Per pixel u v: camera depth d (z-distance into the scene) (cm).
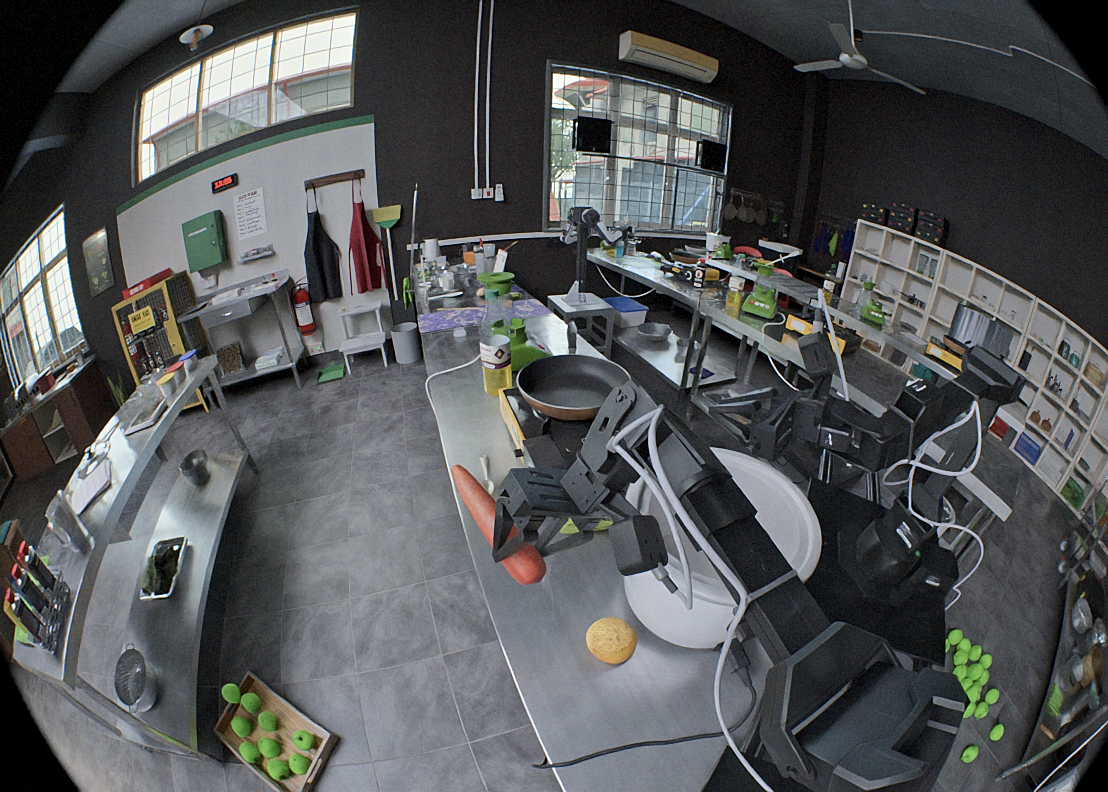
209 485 142.6
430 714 96.3
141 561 108.1
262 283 235.7
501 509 35.5
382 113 212.0
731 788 29.3
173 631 75.1
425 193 267.7
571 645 51.0
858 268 391.0
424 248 267.7
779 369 321.8
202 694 72.5
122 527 60.5
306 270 255.9
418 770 78.9
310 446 207.0
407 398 257.1
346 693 96.0
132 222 134.6
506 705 102.6
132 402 100.8
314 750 73.9
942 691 10.2
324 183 223.1
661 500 26.5
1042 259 150.2
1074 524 123.8
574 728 40.3
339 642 112.0
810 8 154.2
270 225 219.5
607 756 36.9
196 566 102.8
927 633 41.6
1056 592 87.5
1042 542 124.9
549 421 81.6
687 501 25.1
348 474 189.5
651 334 314.5
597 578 61.4
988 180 178.5
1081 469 128.2
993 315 220.2
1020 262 180.4
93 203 88.8
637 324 331.2
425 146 244.2
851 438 38.0
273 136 178.5
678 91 293.1
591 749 37.8
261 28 106.2
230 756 57.8
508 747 90.2
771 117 334.7
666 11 224.2
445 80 215.5
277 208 215.1
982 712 59.3
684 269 236.1
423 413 242.0
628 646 48.5
